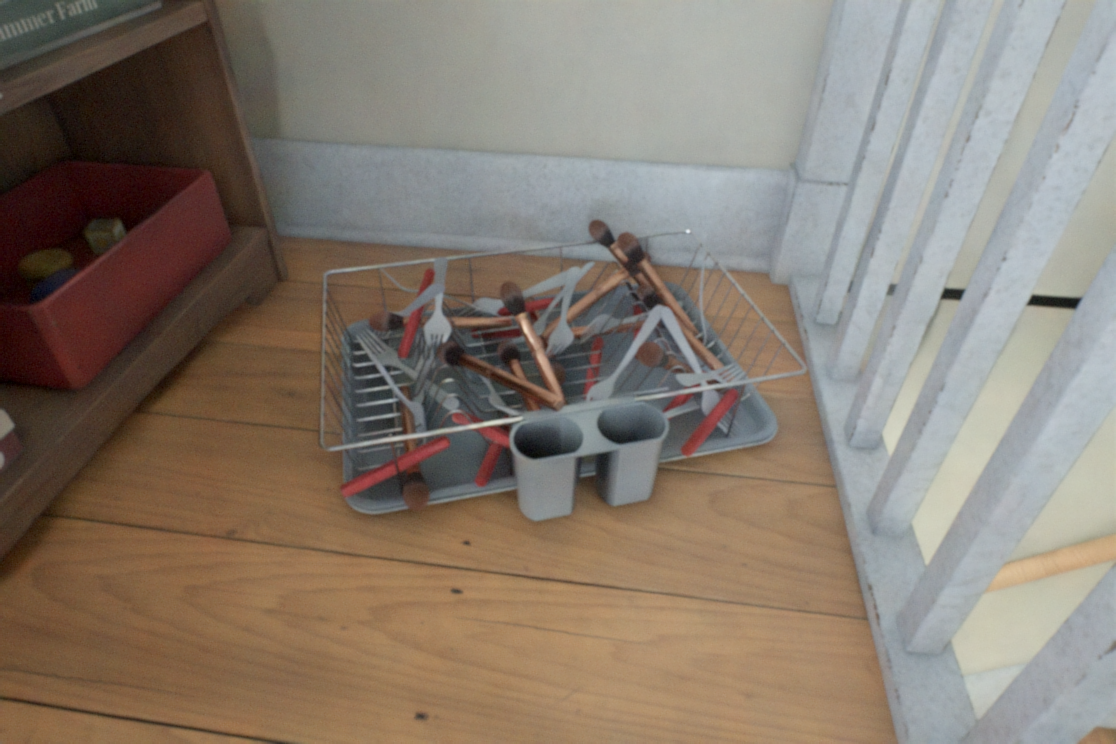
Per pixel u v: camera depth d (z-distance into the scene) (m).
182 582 0.622
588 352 0.883
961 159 0.532
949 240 0.573
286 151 1.047
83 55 0.624
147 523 0.673
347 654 0.570
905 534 0.640
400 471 0.681
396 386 0.806
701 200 0.996
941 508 1.330
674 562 0.640
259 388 0.830
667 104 0.937
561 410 0.653
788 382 0.841
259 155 1.055
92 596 0.611
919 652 0.547
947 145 0.918
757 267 1.036
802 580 0.625
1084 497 1.262
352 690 0.547
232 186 0.925
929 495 1.313
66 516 0.681
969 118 0.522
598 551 0.649
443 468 0.727
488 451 0.715
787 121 0.928
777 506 0.691
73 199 0.905
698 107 0.934
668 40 0.888
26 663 0.563
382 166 1.036
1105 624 0.333
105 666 0.561
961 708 0.516
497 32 0.912
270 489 0.707
